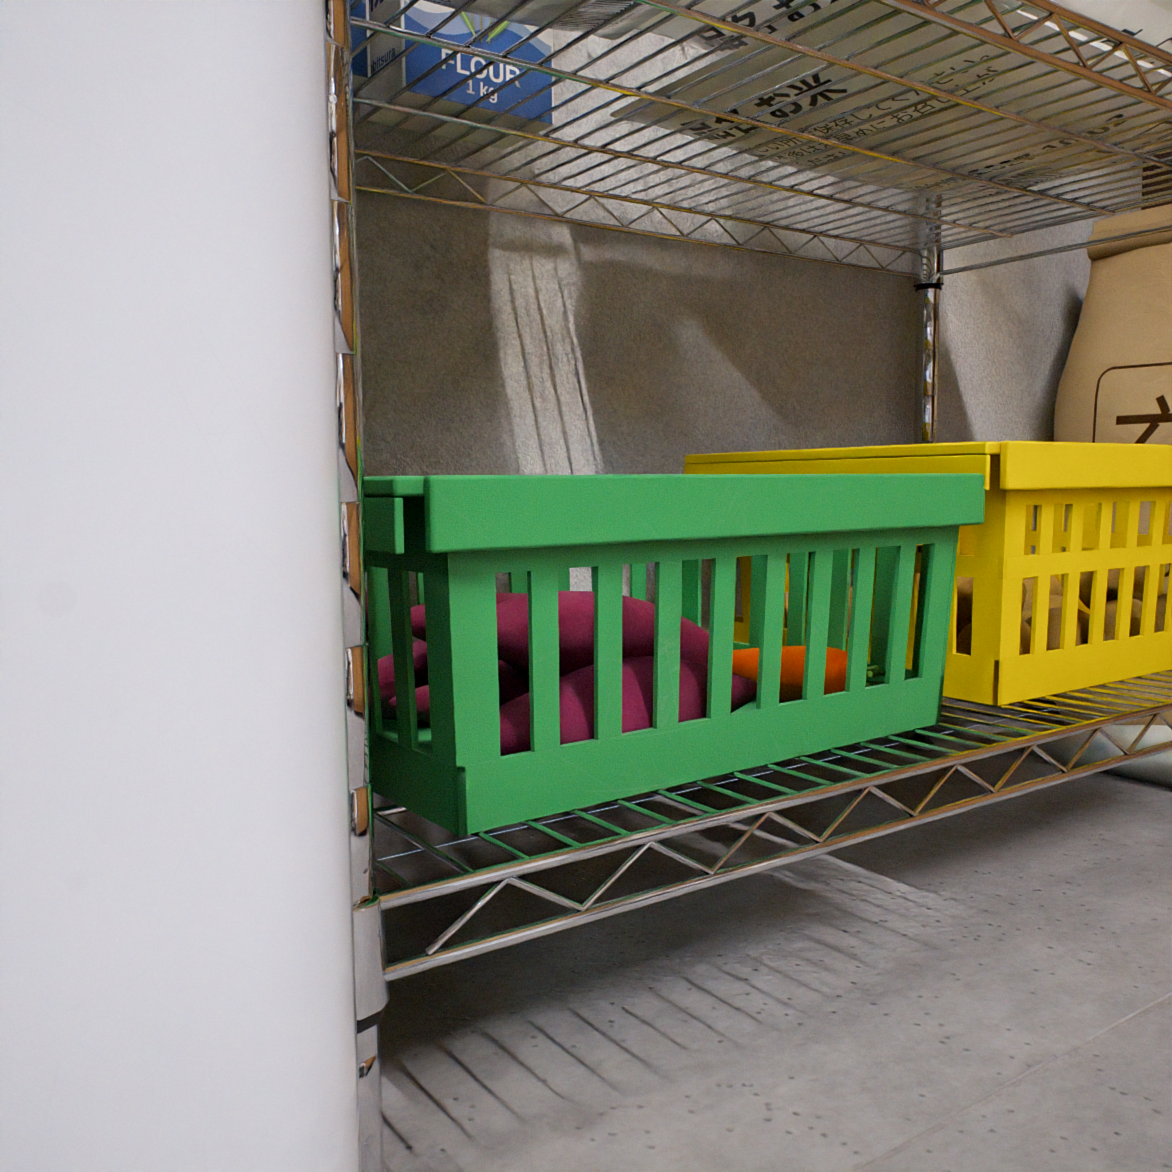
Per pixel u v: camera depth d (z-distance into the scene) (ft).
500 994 2.107
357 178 2.717
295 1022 0.708
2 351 0.580
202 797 0.659
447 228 2.871
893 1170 1.557
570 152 3.075
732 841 2.992
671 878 2.717
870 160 2.773
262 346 0.664
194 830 0.658
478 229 2.924
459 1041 1.930
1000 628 2.246
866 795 3.418
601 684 1.581
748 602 2.874
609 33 2.156
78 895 0.622
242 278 0.652
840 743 1.934
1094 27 1.950
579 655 1.760
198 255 0.635
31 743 0.602
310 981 0.717
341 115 1.154
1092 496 2.387
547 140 2.535
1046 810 3.244
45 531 0.599
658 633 1.637
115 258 0.609
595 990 2.120
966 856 2.854
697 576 2.656
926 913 2.481
